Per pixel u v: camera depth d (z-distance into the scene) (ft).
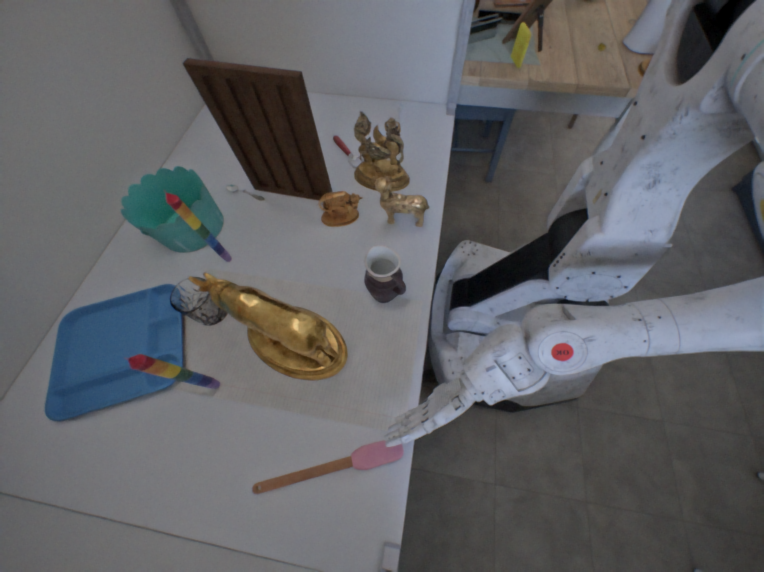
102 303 2.384
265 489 1.845
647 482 3.769
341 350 2.166
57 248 2.339
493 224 5.535
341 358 2.162
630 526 3.583
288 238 2.692
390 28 2.911
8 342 2.135
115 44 2.529
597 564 3.440
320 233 2.709
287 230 2.731
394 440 1.734
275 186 2.832
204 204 2.461
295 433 2.005
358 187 2.937
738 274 4.989
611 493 3.727
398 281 2.029
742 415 4.074
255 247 2.658
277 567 1.649
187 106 3.326
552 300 3.530
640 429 4.027
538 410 4.155
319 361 1.955
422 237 2.666
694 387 4.241
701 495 3.699
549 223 2.432
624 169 1.522
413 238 2.664
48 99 2.155
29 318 2.232
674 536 3.534
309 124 2.143
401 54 3.092
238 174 3.047
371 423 2.021
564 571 3.419
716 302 1.328
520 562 3.461
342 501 1.837
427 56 3.067
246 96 2.059
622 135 1.583
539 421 4.095
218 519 1.811
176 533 1.786
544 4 3.379
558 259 2.140
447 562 3.475
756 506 3.640
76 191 2.408
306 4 2.859
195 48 3.299
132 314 2.395
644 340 1.388
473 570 3.440
